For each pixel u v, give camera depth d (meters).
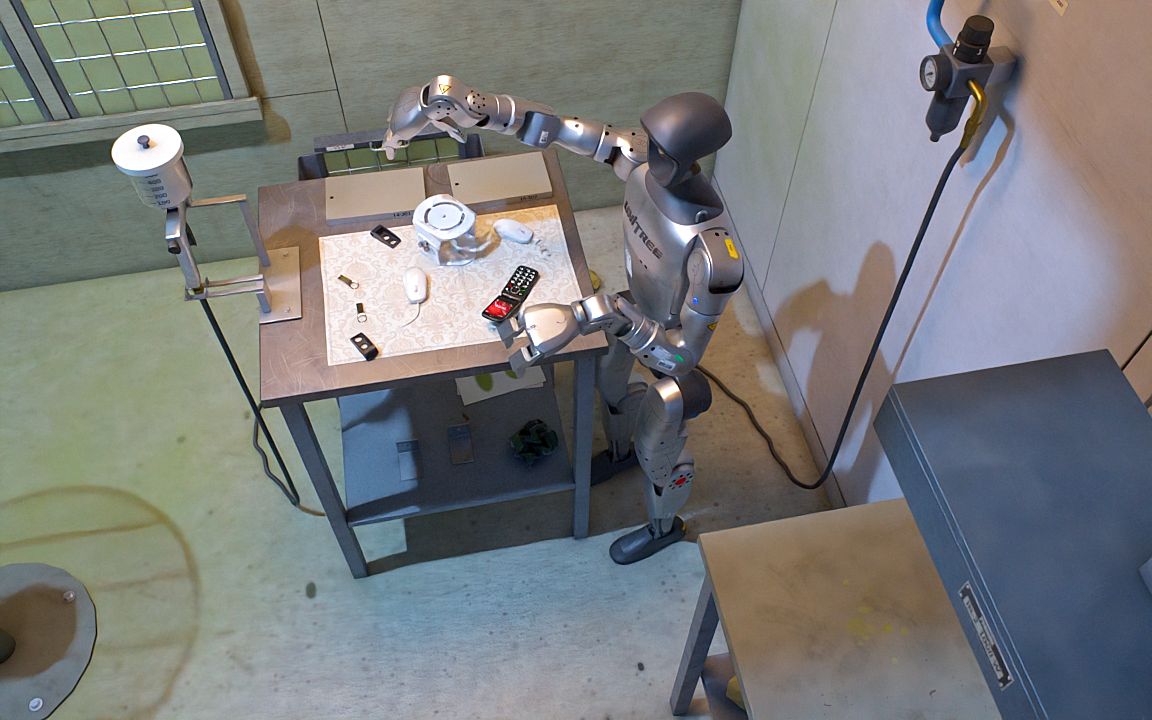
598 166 3.047
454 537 2.510
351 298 1.876
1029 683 0.894
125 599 2.411
